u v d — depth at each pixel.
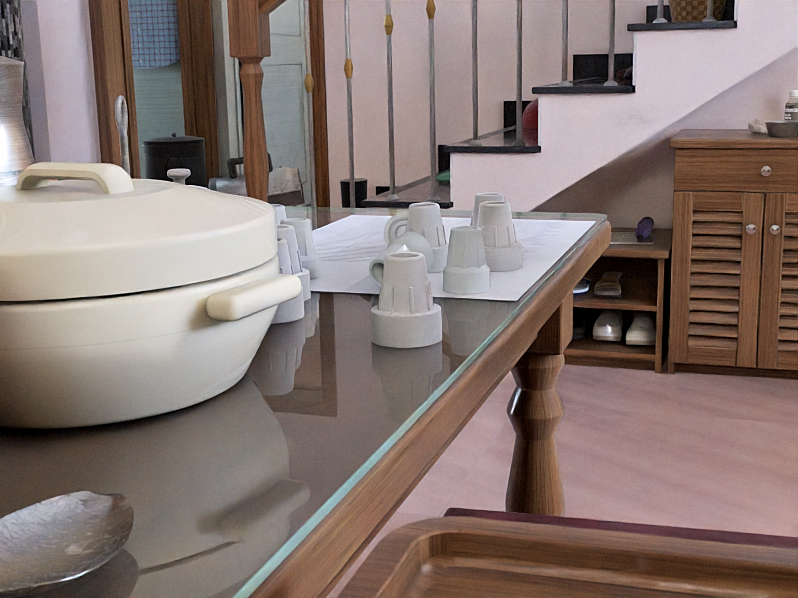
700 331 3.213
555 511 1.314
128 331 0.559
